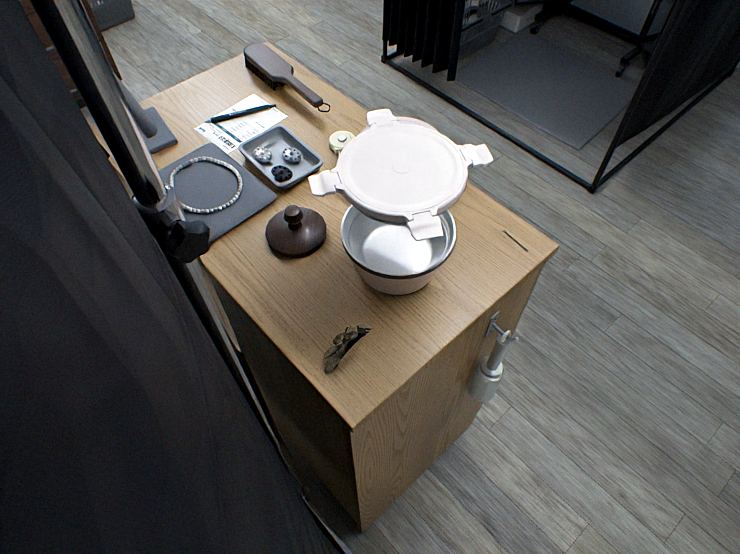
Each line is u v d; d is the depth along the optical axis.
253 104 1.094
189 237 0.418
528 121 2.306
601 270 1.861
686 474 1.466
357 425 0.712
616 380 1.625
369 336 0.784
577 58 2.567
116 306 0.222
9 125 0.183
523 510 1.417
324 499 1.437
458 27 2.081
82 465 0.157
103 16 2.707
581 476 1.465
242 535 0.311
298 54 2.622
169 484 0.219
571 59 2.564
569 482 1.456
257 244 0.885
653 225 1.975
